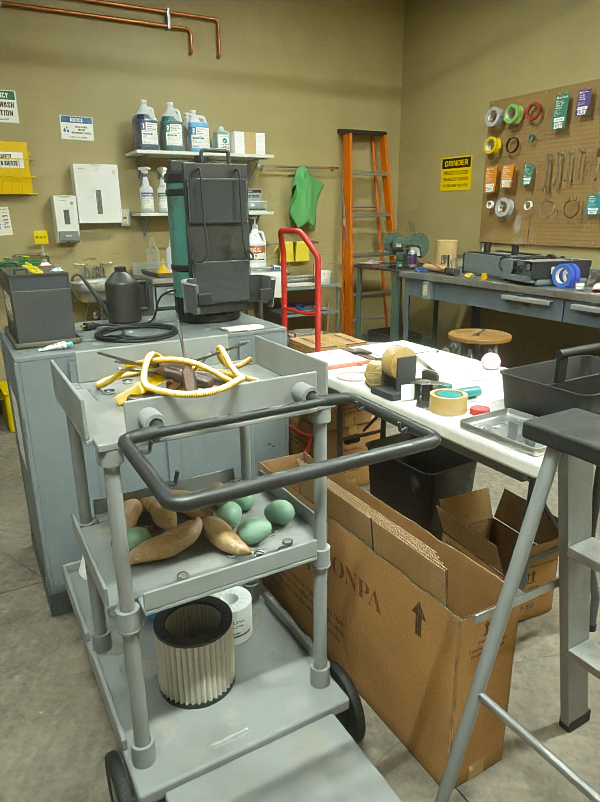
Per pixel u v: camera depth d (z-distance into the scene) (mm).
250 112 4343
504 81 4040
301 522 1447
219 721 1341
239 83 4251
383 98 4851
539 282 3189
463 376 2034
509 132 4039
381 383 1898
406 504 2270
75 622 1963
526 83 3896
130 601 1125
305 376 1171
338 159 4790
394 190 5128
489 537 2202
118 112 3913
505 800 1355
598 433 1022
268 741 1304
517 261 3321
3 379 3977
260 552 1321
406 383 1802
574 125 3627
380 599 1484
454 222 4635
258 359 1538
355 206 4874
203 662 1346
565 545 1247
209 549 1335
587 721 1562
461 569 1470
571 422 1076
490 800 1356
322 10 4416
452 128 4504
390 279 5346
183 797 1183
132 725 1216
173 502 731
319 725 1346
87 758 1472
